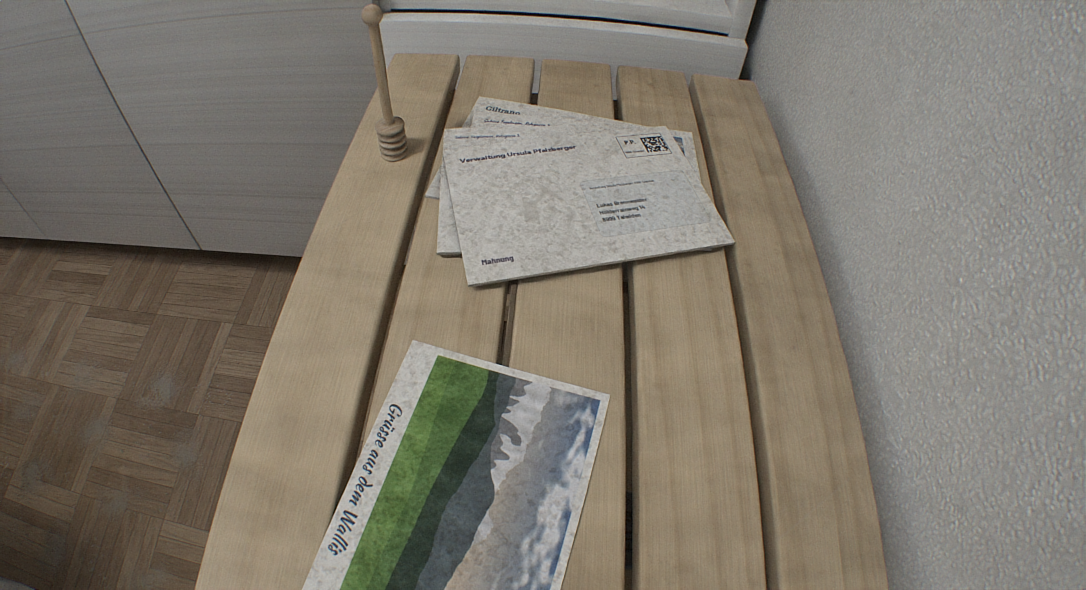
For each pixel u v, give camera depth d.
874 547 0.217
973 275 0.201
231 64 0.515
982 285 0.194
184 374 0.748
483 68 0.436
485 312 0.293
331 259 0.312
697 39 0.466
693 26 0.473
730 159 0.376
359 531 0.222
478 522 0.227
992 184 0.189
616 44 0.478
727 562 0.217
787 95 0.415
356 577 0.210
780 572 0.214
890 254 0.269
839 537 0.221
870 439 0.271
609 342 0.284
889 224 0.271
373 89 0.539
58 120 0.575
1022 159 0.170
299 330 0.283
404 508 0.229
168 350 0.771
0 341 0.759
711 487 0.238
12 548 0.557
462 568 0.214
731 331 0.289
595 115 0.400
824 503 0.231
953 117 0.214
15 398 0.697
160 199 0.696
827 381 0.271
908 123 0.252
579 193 0.336
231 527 0.219
